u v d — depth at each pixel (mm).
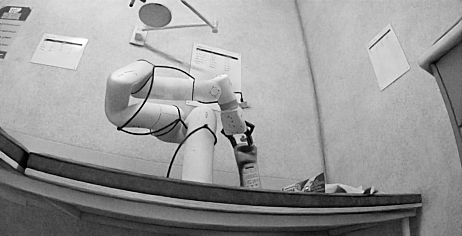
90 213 891
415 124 935
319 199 632
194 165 815
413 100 962
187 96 956
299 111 1603
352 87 1381
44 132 1014
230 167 1286
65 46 1222
